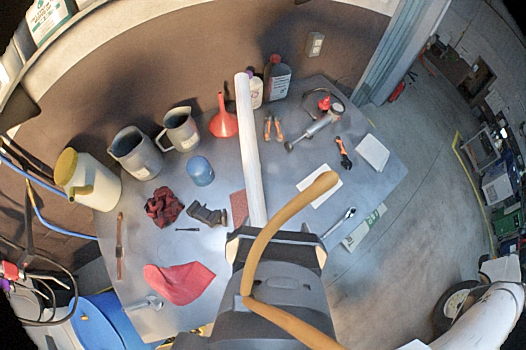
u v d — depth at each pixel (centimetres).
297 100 75.8
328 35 63.1
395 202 157.7
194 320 38.3
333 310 113.0
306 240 18.6
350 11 52.7
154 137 61.8
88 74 25.2
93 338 26.9
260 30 48.0
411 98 247.7
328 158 64.7
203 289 42.4
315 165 62.9
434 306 105.6
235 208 52.7
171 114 52.5
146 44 31.6
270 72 59.1
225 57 51.4
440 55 271.0
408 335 93.7
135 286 39.4
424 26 90.1
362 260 132.3
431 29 87.1
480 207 168.8
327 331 7.1
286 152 64.0
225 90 64.8
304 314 7.8
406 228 146.6
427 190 168.3
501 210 135.2
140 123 51.9
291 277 10.8
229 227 51.7
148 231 47.9
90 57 22.2
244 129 26.6
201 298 41.8
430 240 141.6
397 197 160.3
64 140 30.9
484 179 177.3
